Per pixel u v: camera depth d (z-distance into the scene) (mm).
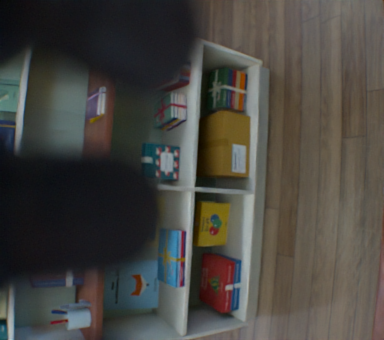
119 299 1485
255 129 1563
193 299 1732
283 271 1485
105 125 1152
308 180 1405
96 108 1169
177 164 1454
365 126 1185
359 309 1144
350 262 1198
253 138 1572
